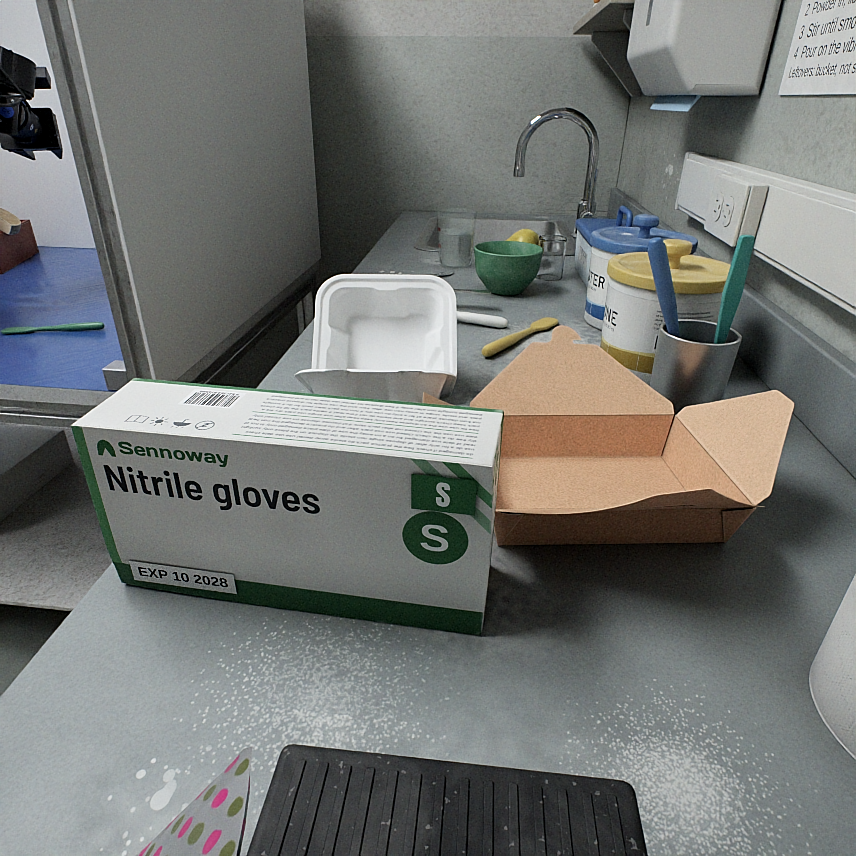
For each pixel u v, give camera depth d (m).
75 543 1.448
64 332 1.147
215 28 1.006
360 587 0.358
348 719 0.312
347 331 0.683
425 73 1.577
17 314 1.237
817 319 0.624
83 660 0.343
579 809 0.186
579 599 0.389
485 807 0.186
